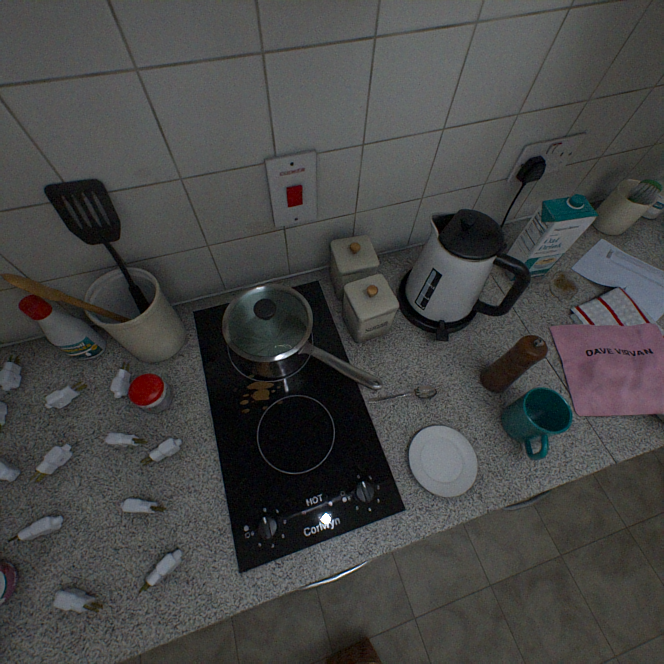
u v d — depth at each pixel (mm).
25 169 490
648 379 711
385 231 836
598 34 588
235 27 430
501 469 669
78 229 565
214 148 544
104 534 605
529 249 787
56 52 401
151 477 647
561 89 656
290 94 513
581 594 1344
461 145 691
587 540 1426
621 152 867
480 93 609
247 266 789
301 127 559
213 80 469
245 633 1265
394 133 621
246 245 735
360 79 527
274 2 422
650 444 698
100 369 740
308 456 665
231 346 655
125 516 618
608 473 1545
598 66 640
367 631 1276
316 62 489
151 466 656
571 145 779
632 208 871
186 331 785
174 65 443
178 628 550
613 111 744
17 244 578
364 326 715
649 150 896
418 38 505
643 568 1388
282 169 601
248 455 663
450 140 672
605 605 1331
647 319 801
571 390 739
